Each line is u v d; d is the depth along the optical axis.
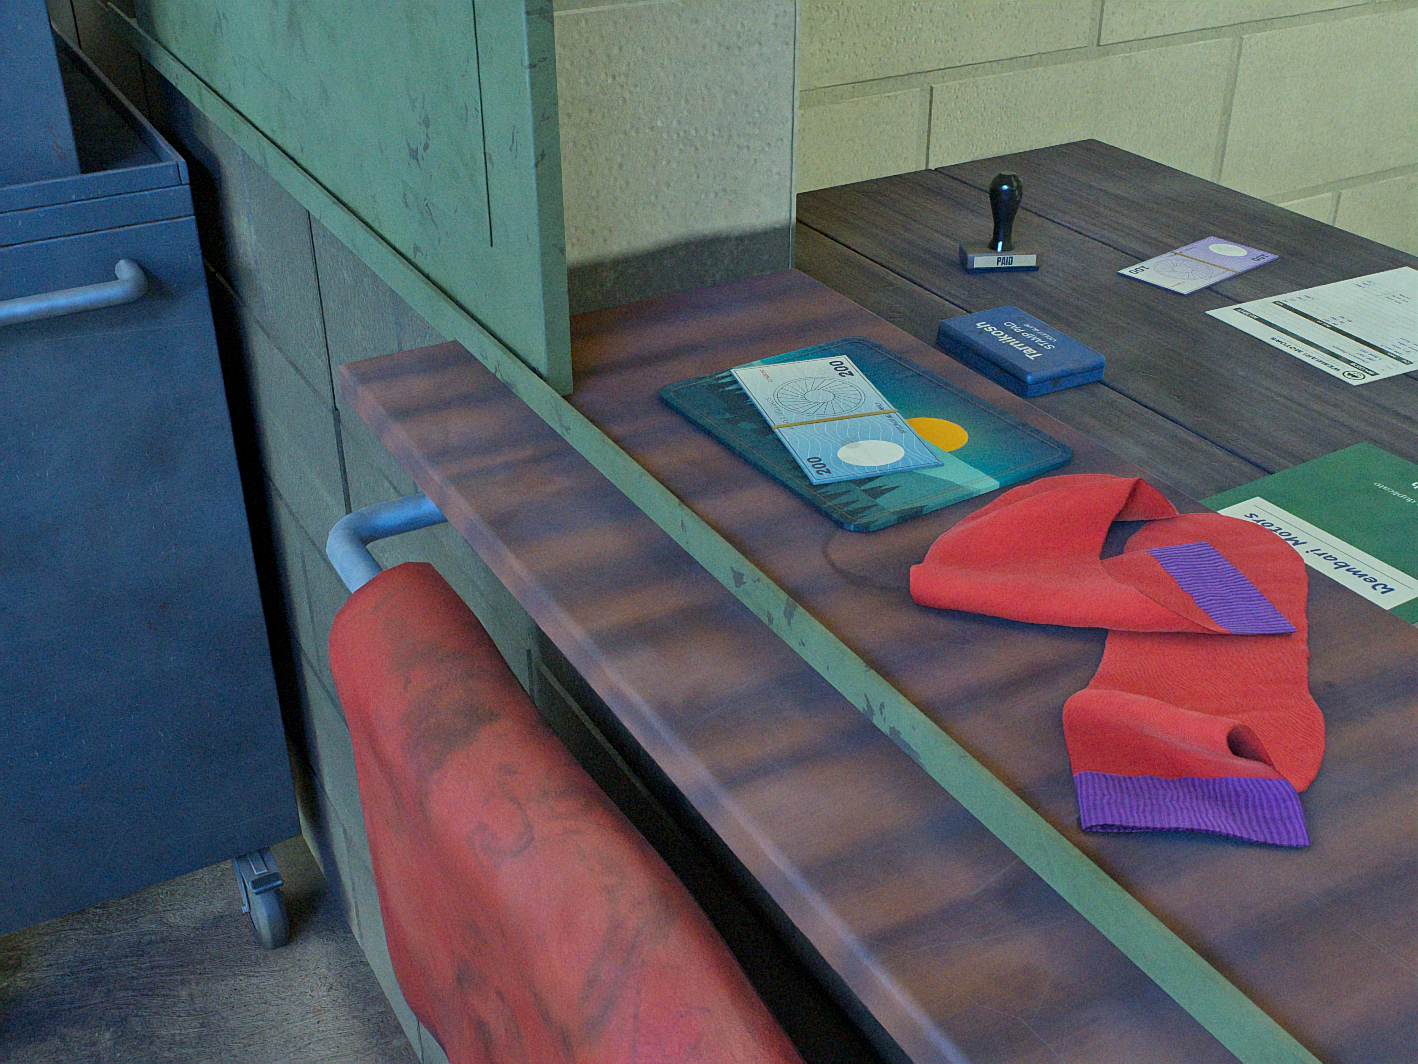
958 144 1.536
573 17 0.857
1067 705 0.583
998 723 0.588
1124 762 0.563
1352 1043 0.455
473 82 0.797
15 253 1.408
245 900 1.863
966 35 1.485
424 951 0.960
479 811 0.783
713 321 0.923
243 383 1.644
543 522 0.720
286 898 1.970
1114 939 0.489
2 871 1.672
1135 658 0.619
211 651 1.681
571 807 0.751
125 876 1.751
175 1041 1.773
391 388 0.846
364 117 0.971
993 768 0.565
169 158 1.474
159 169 1.438
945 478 0.747
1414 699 0.599
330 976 1.857
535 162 0.761
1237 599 0.652
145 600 1.617
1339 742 0.577
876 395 0.822
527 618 1.017
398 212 0.964
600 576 0.679
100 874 1.733
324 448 1.395
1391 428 1.027
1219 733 0.524
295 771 1.983
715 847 0.835
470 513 0.730
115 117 1.642
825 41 1.411
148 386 1.521
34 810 1.659
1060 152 1.556
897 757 0.570
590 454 0.768
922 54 1.469
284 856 2.037
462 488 0.748
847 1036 0.753
